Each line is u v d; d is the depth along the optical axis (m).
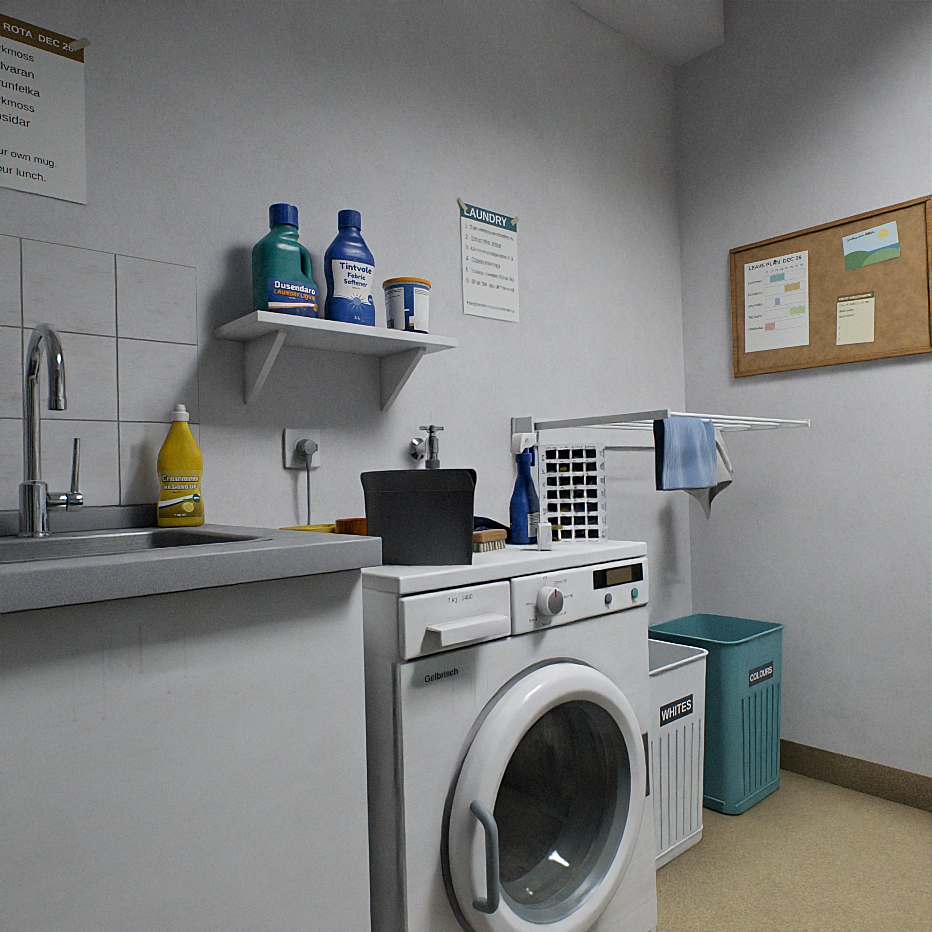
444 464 1.839
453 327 1.875
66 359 1.262
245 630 0.868
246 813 0.861
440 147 1.865
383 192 1.740
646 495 2.423
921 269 2.024
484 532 1.298
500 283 1.990
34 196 1.245
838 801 2.110
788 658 2.329
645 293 2.457
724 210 2.482
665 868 1.780
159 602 0.802
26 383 1.148
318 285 1.612
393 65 1.772
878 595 2.126
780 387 2.340
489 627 1.062
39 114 1.251
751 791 2.085
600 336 2.285
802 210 2.282
